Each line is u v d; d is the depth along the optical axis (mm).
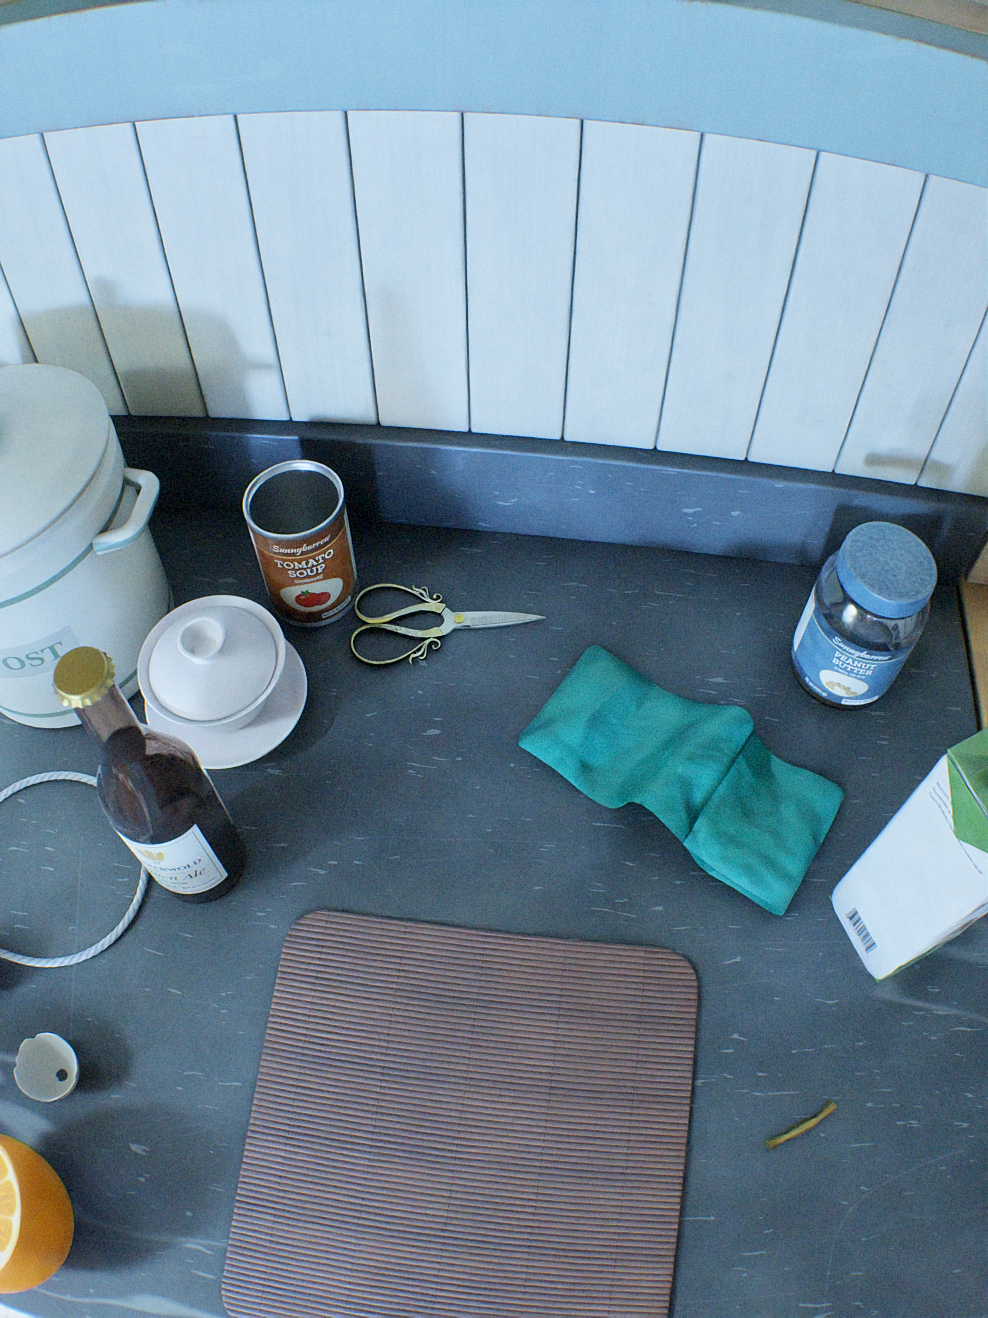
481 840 634
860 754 661
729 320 583
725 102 176
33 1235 426
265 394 690
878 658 618
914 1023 557
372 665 701
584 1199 508
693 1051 554
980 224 483
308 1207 506
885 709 679
